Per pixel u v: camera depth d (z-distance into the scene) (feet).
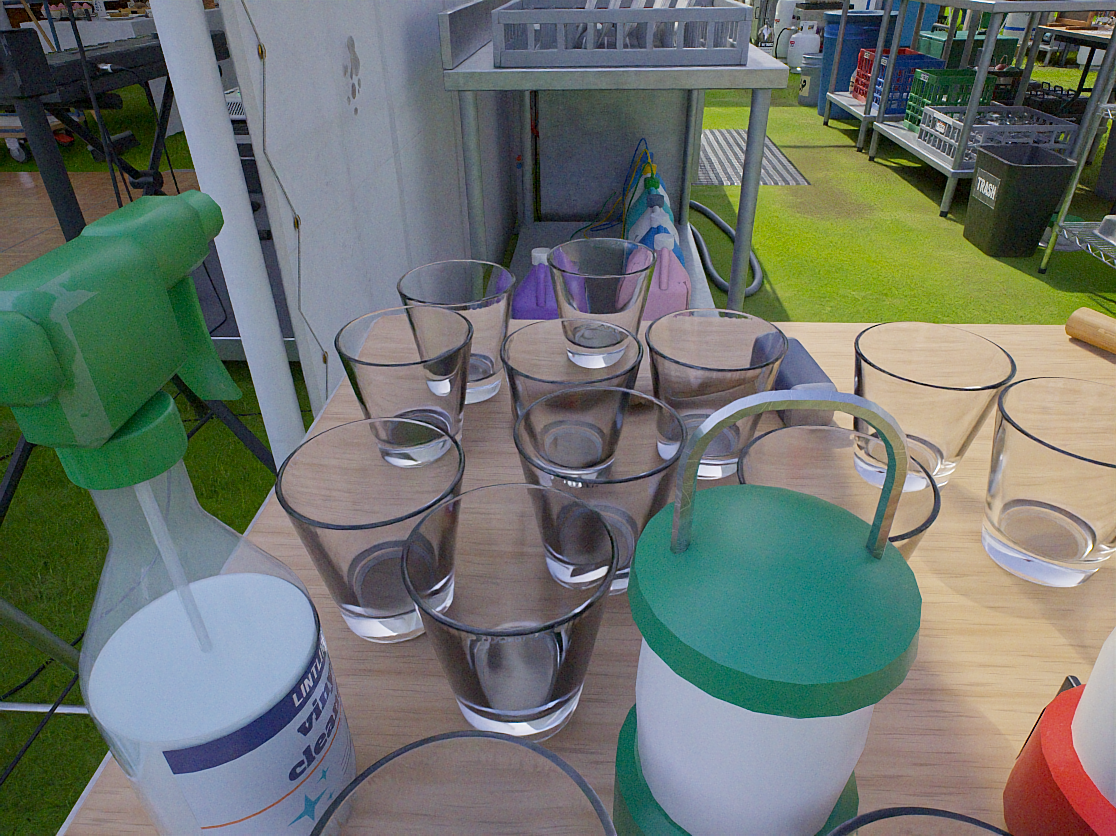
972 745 1.165
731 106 19.948
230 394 0.892
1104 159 12.056
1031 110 11.916
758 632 0.668
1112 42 10.058
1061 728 0.969
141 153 16.158
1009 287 9.045
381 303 4.425
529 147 8.848
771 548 0.718
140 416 0.700
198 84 2.556
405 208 4.894
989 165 9.791
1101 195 12.171
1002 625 1.371
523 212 9.657
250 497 5.673
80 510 5.635
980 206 10.083
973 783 1.112
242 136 10.288
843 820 0.875
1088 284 9.087
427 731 1.202
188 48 2.494
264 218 9.750
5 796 3.705
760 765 0.735
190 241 0.771
